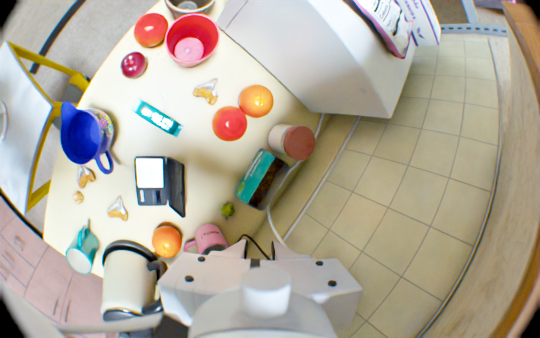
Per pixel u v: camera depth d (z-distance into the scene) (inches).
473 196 8.04
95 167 12.66
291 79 17.22
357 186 16.55
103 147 10.39
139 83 13.26
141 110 13.36
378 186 14.92
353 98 13.99
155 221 16.58
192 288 3.66
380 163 15.86
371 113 14.11
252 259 5.56
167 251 14.77
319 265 5.31
